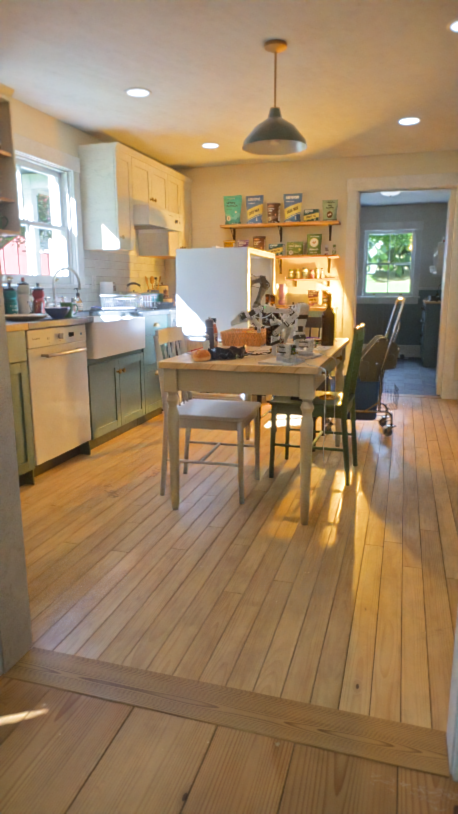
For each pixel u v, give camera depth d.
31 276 4.110
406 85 3.549
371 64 3.212
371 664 1.673
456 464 3.557
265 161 5.661
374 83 3.511
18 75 3.355
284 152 3.193
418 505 2.903
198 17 2.646
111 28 2.754
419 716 1.469
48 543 2.477
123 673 1.633
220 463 2.919
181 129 4.509
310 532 2.577
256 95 3.721
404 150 5.231
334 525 2.652
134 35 2.832
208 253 4.481
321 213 5.655
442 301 5.882
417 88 3.603
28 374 3.098
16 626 1.676
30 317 3.133
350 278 5.678
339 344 3.435
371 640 1.786
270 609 1.961
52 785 1.270
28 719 1.465
